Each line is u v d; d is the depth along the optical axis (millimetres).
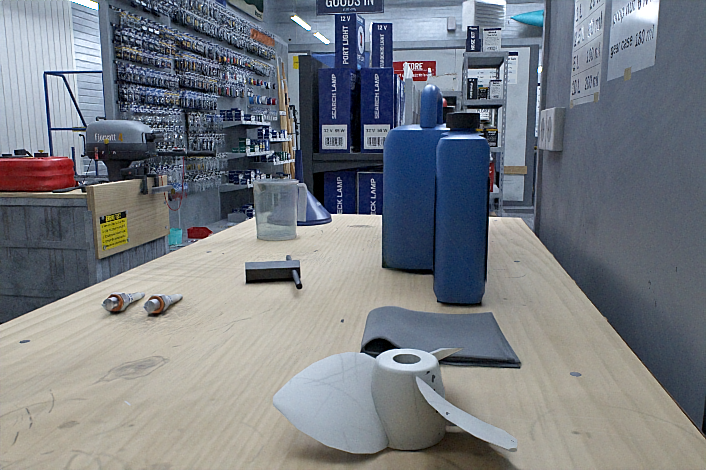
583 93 964
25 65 5964
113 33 4456
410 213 836
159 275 852
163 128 5052
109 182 3136
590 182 905
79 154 6868
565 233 1088
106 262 2973
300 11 14339
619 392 463
